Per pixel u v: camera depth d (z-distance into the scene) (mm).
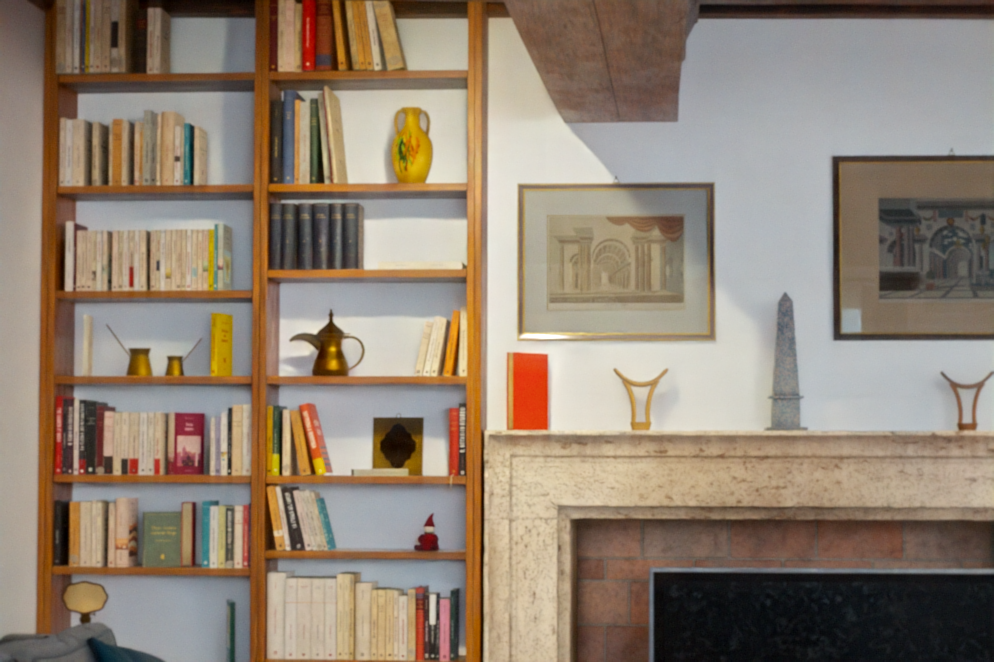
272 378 6080
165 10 6300
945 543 6451
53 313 6134
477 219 6054
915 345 6150
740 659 5876
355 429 6261
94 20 6149
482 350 6079
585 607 6524
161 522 6128
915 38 6195
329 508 6255
